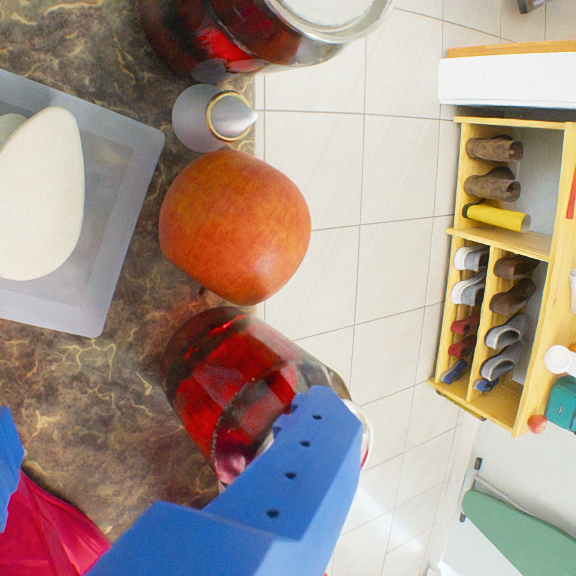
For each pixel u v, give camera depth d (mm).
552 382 1513
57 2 168
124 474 244
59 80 179
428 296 1723
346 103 1323
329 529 78
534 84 1172
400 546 2190
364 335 1606
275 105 1215
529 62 1170
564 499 1645
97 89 188
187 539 52
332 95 1292
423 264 1663
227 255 175
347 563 1991
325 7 126
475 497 1976
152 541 51
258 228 174
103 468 236
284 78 1206
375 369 1683
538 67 1149
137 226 213
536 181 1633
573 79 1067
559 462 1664
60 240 179
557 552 1581
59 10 170
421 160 1527
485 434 2007
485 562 2045
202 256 176
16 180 163
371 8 136
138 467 247
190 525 54
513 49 1231
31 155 164
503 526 1834
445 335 1770
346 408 99
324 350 1532
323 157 1333
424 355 1808
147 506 257
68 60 178
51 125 165
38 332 202
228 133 189
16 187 164
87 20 177
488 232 1619
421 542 2295
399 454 1922
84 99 186
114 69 189
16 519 145
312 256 1406
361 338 1603
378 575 2180
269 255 179
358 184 1421
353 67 1301
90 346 216
